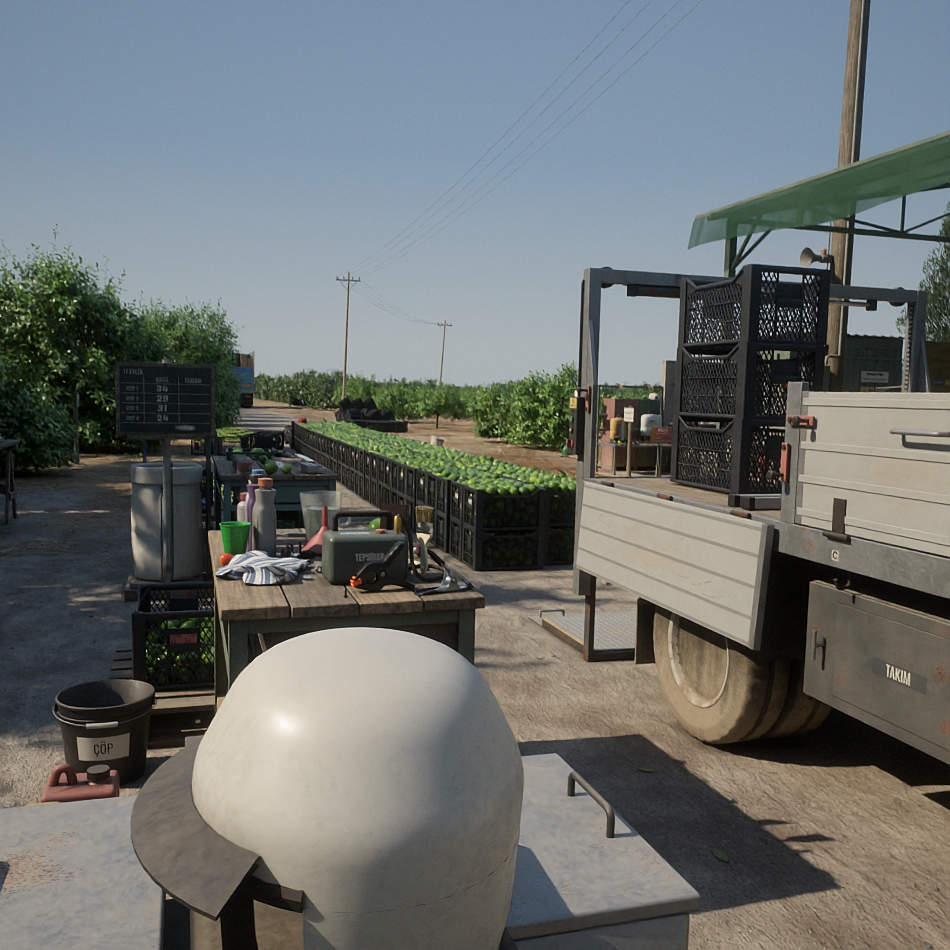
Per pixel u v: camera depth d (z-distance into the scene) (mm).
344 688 626
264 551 2502
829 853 2623
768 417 3579
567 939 956
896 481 2422
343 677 638
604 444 15467
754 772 3177
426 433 28113
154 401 5117
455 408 31593
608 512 3964
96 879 995
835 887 2440
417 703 624
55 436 12440
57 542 7436
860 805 2936
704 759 3284
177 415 5160
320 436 14664
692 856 2583
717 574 3140
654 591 3546
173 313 25616
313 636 724
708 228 8442
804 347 3595
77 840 1079
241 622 2017
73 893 967
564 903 970
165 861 600
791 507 2842
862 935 2224
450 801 601
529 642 4786
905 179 6121
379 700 618
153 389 5109
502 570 6762
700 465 3845
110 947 875
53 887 977
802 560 3309
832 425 2661
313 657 670
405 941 593
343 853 575
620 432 15670
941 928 2261
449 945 612
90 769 2485
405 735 605
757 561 2929
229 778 616
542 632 5001
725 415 3656
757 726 3249
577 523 4262
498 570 6758
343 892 578
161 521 5501
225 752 631
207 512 5787
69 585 5888
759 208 7733
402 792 590
